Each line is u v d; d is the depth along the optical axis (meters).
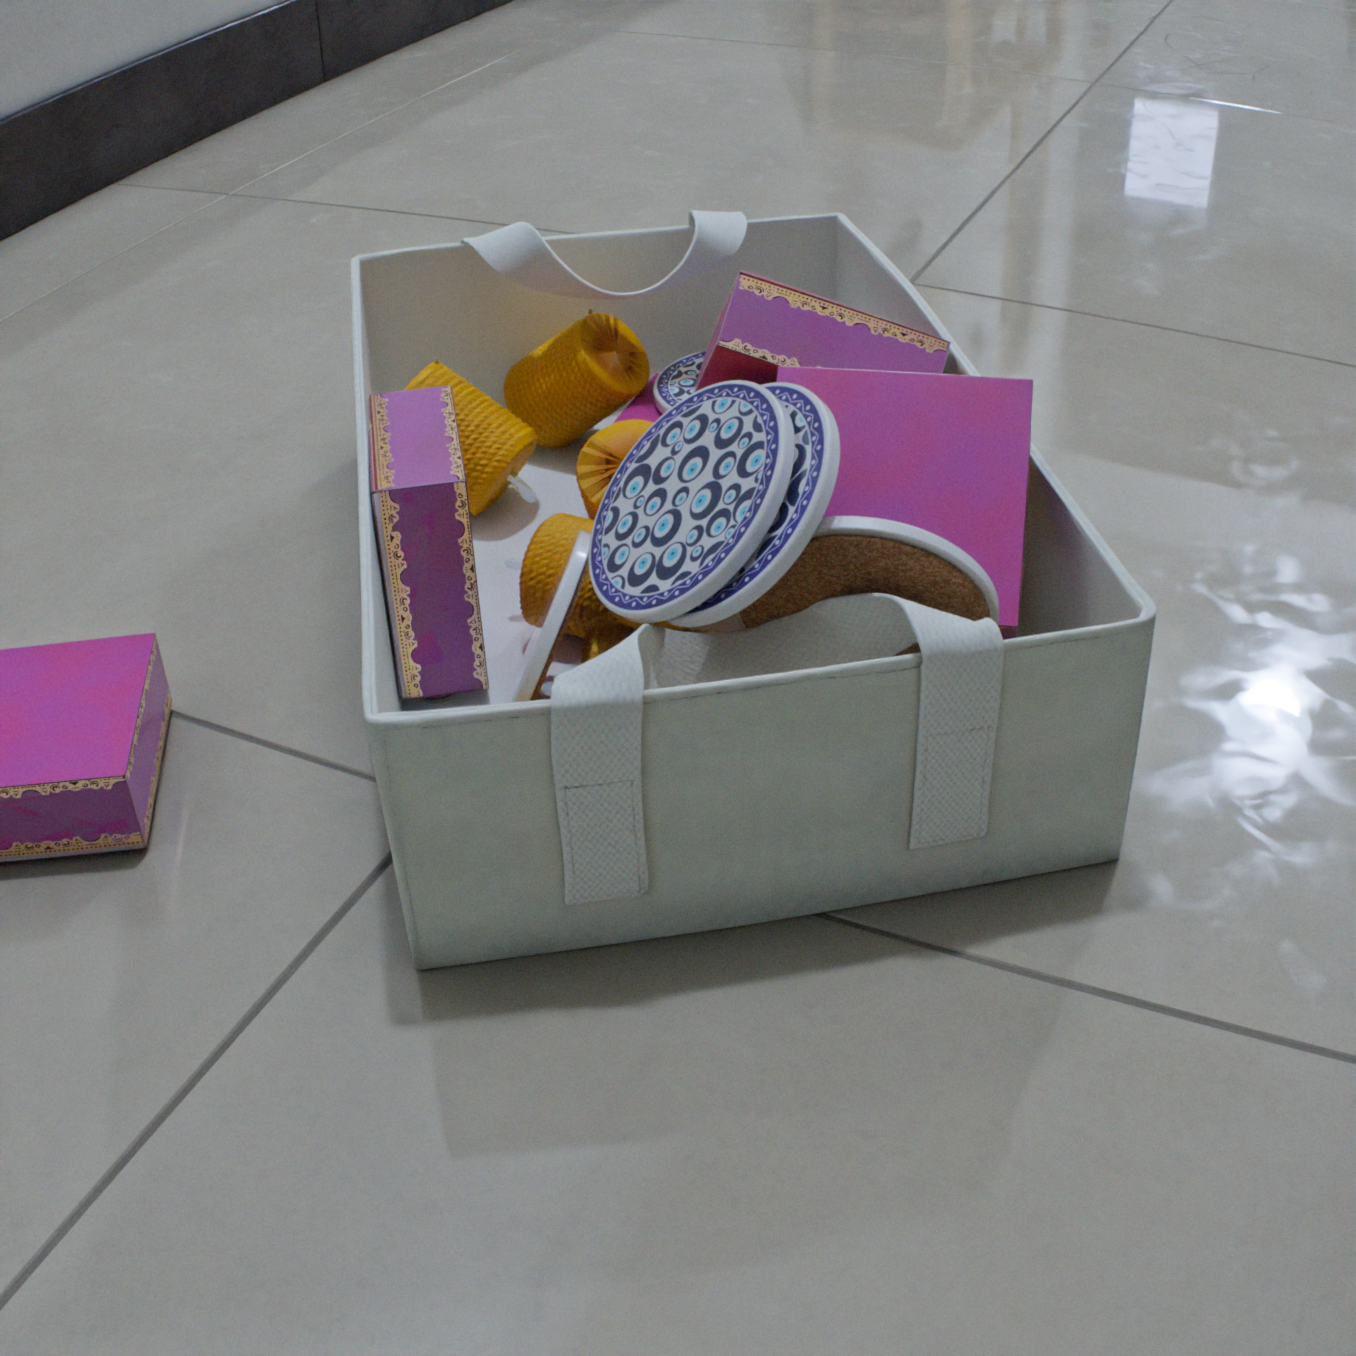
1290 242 1.189
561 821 0.562
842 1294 0.475
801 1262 0.486
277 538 0.853
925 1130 0.527
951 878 0.618
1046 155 1.357
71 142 1.321
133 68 1.364
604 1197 0.509
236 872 0.639
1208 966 0.583
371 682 0.548
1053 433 0.928
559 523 0.743
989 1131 0.525
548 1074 0.552
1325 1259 0.472
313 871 0.639
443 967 0.595
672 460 0.620
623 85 1.558
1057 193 1.274
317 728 0.717
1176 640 0.755
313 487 0.898
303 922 0.615
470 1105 0.541
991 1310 0.467
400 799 0.547
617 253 0.899
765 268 0.921
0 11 1.210
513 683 0.699
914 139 1.393
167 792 0.681
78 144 1.329
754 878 0.596
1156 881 0.622
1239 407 0.955
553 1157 0.522
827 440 0.573
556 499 0.869
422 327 0.901
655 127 1.435
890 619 0.587
